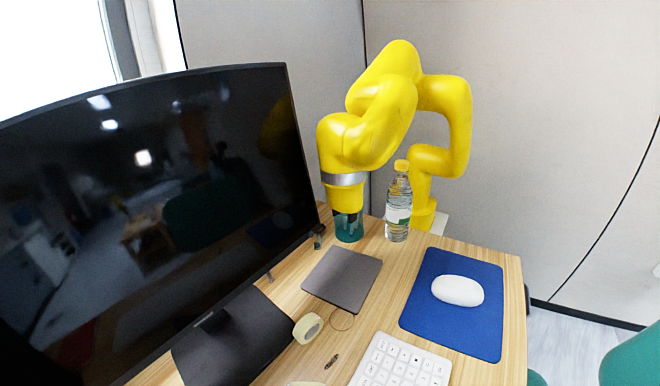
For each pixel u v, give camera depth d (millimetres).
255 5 358
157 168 169
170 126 172
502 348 238
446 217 673
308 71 560
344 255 461
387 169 1033
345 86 738
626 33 250
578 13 319
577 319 681
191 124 189
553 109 504
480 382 205
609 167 441
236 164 244
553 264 708
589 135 455
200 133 200
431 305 334
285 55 474
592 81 384
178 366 235
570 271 661
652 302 398
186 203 200
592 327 609
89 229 121
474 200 838
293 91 533
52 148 89
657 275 359
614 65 317
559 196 601
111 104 122
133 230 156
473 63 598
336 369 258
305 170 346
